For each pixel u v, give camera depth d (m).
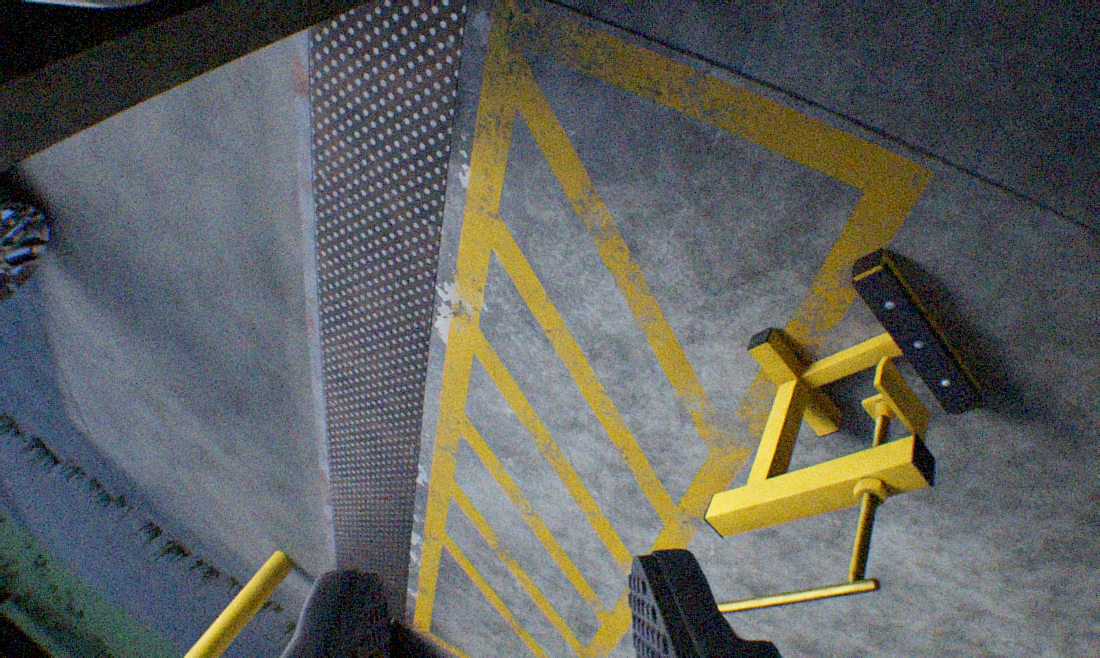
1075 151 0.897
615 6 1.072
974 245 1.038
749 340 1.333
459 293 1.612
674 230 1.265
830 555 1.583
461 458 2.018
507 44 1.192
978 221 1.015
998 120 0.923
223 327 2.203
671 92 1.116
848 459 0.984
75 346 2.935
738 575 1.776
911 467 0.891
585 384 1.605
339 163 1.536
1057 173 0.924
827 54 0.977
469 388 1.805
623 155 1.221
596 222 1.330
